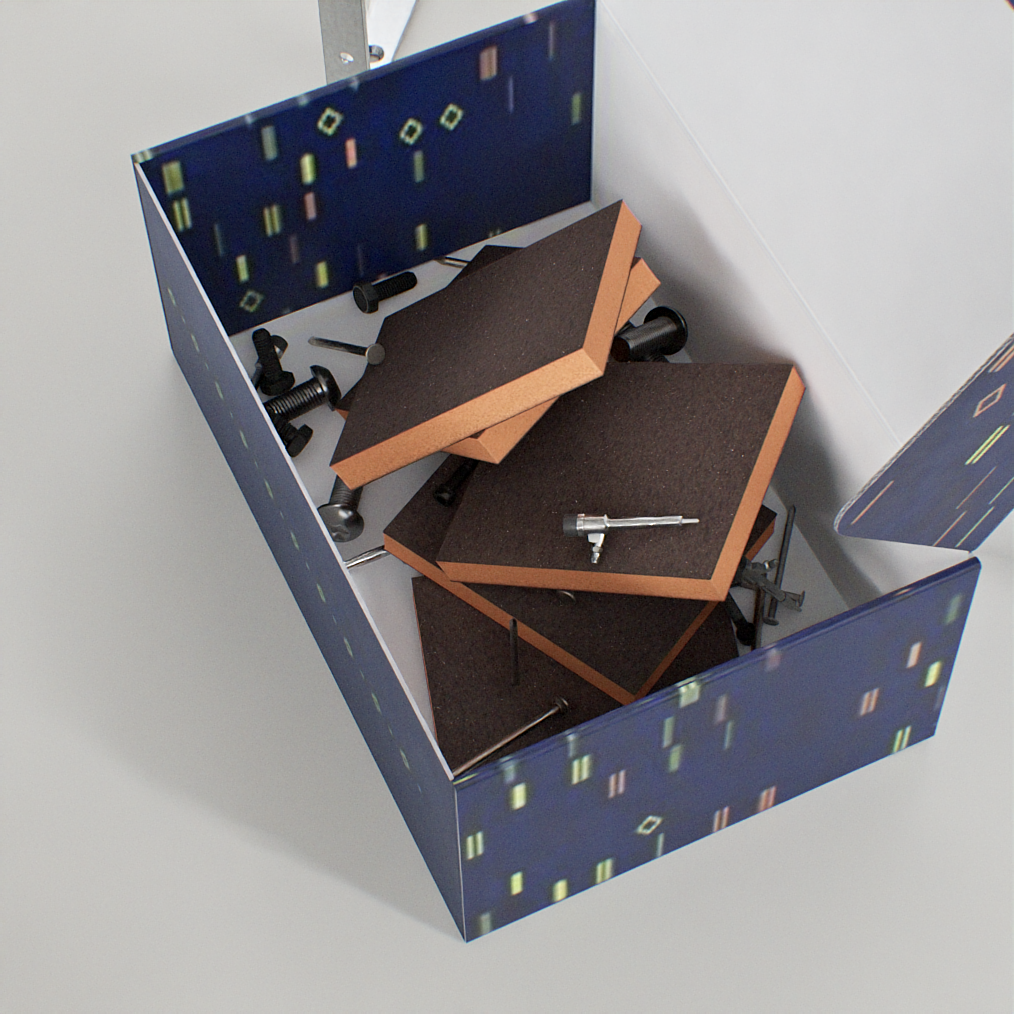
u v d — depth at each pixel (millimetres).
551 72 1035
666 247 1043
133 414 1059
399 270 1095
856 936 928
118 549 1023
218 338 936
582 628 964
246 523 1029
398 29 1168
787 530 1008
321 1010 916
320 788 964
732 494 918
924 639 893
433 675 969
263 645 998
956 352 869
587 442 967
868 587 972
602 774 862
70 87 1157
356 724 978
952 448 776
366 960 926
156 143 1139
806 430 970
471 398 937
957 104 868
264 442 926
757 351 988
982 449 791
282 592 1011
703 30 962
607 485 948
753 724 886
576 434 972
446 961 925
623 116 1032
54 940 932
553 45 1022
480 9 1180
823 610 1001
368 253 1076
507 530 957
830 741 929
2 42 1173
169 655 996
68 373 1070
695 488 928
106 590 1012
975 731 973
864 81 900
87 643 999
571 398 985
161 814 959
